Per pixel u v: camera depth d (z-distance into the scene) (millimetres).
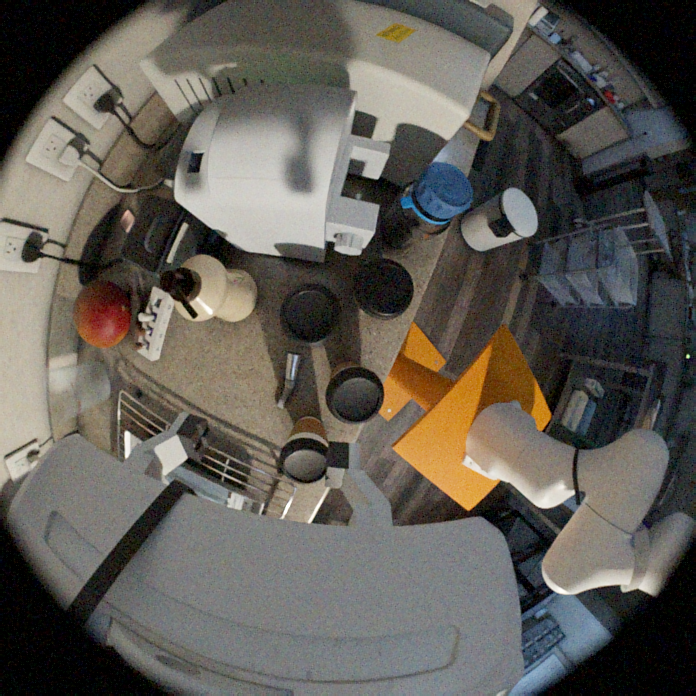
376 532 61
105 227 259
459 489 465
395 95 152
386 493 1407
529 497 264
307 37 107
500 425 390
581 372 1326
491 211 963
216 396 336
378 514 74
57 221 142
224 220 185
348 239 199
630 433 148
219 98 117
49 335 189
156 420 324
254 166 122
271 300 333
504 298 1369
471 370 432
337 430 365
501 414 412
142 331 266
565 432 1369
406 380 876
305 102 106
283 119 107
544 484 236
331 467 93
